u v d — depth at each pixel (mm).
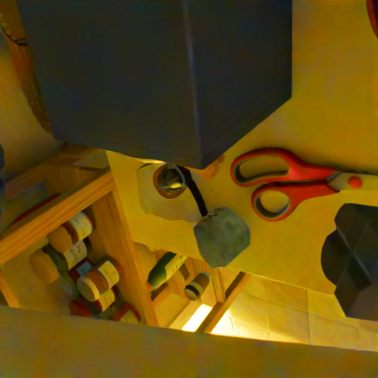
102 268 1001
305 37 289
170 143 224
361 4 257
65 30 232
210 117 214
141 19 195
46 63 258
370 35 263
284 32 276
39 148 1086
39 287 1135
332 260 81
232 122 237
